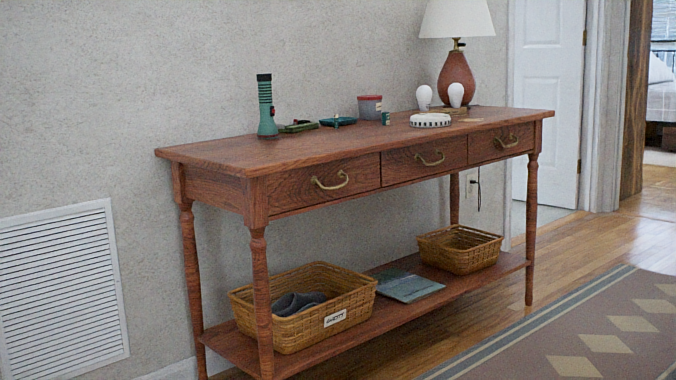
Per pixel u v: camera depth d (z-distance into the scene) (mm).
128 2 1765
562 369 2060
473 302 2619
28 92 1626
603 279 2791
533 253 2505
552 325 2374
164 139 1898
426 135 1911
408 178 1943
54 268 1734
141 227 1890
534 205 2454
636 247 3190
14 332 1684
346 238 2466
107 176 1798
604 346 2197
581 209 3890
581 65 3682
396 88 2530
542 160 3979
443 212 2847
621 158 3819
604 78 3656
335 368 2137
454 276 2377
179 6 1868
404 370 2105
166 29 1852
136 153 1846
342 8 2284
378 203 2557
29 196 1665
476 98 2887
